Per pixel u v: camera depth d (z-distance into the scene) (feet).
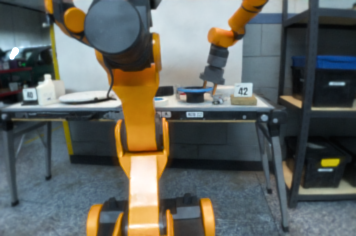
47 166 5.117
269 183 4.453
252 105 3.024
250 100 3.010
